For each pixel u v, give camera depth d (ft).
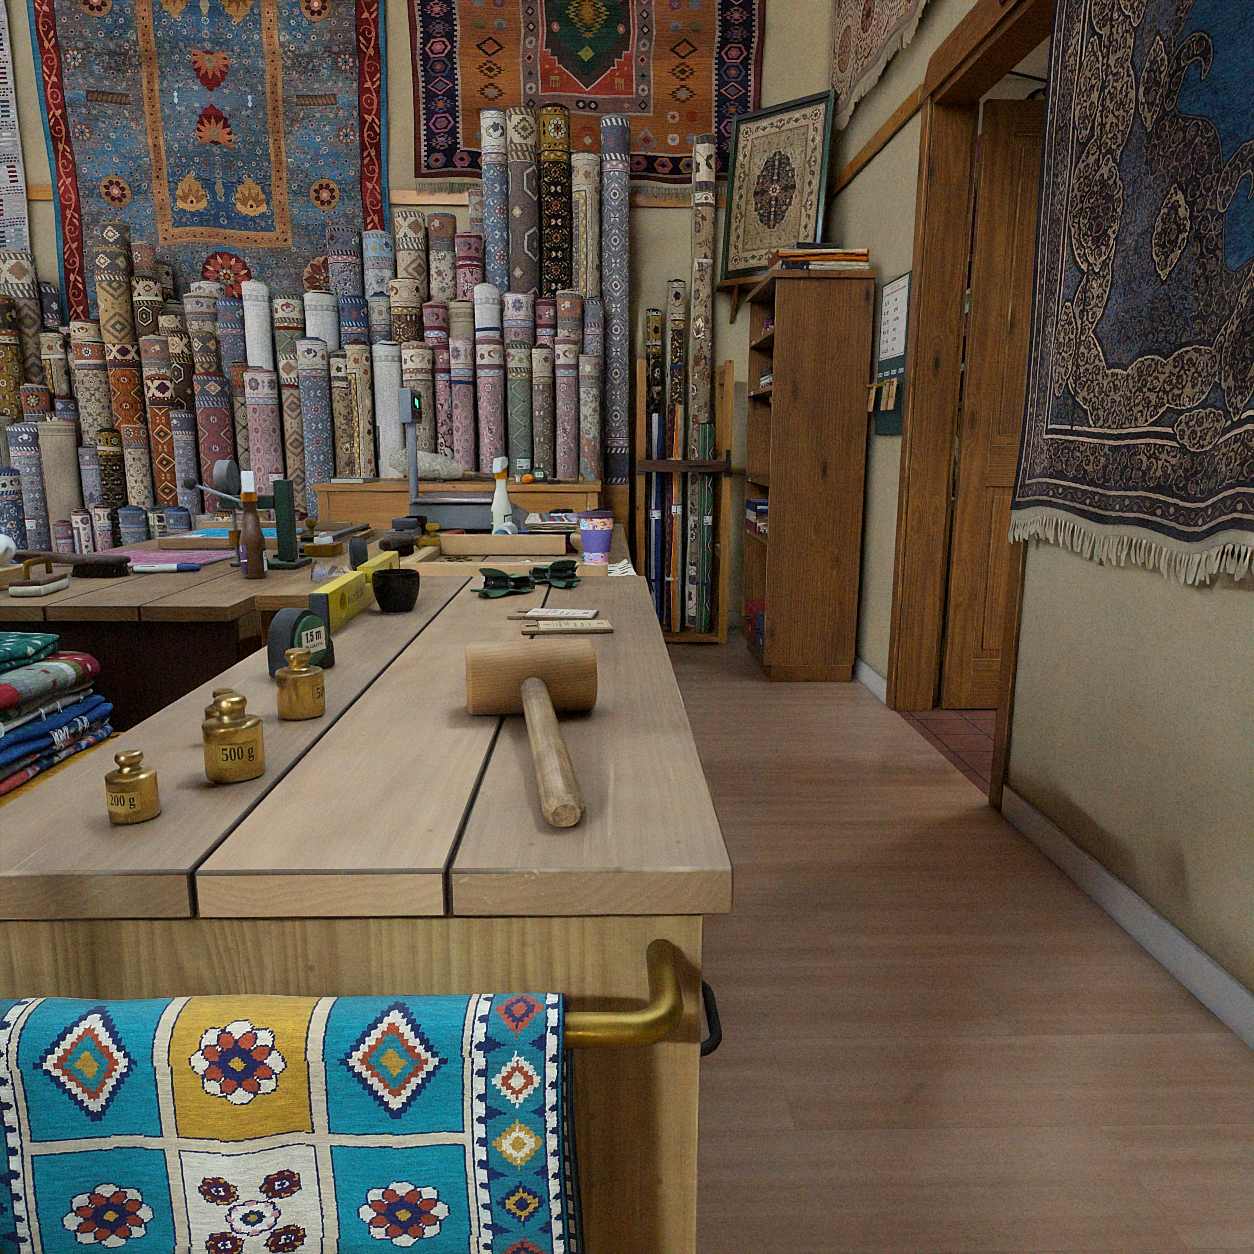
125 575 6.760
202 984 1.812
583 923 1.808
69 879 1.714
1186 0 6.140
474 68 16.254
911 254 12.130
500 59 16.247
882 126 13.151
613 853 1.799
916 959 6.685
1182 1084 5.397
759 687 14.015
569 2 16.065
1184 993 6.288
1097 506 7.323
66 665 4.997
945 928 7.112
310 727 2.571
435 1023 1.526
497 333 15.192
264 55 16.106
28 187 16.518
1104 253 7.199
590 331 15.330
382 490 13.465
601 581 5.242
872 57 13.342
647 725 2.606
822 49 16.482
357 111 16.276
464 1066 1.522
